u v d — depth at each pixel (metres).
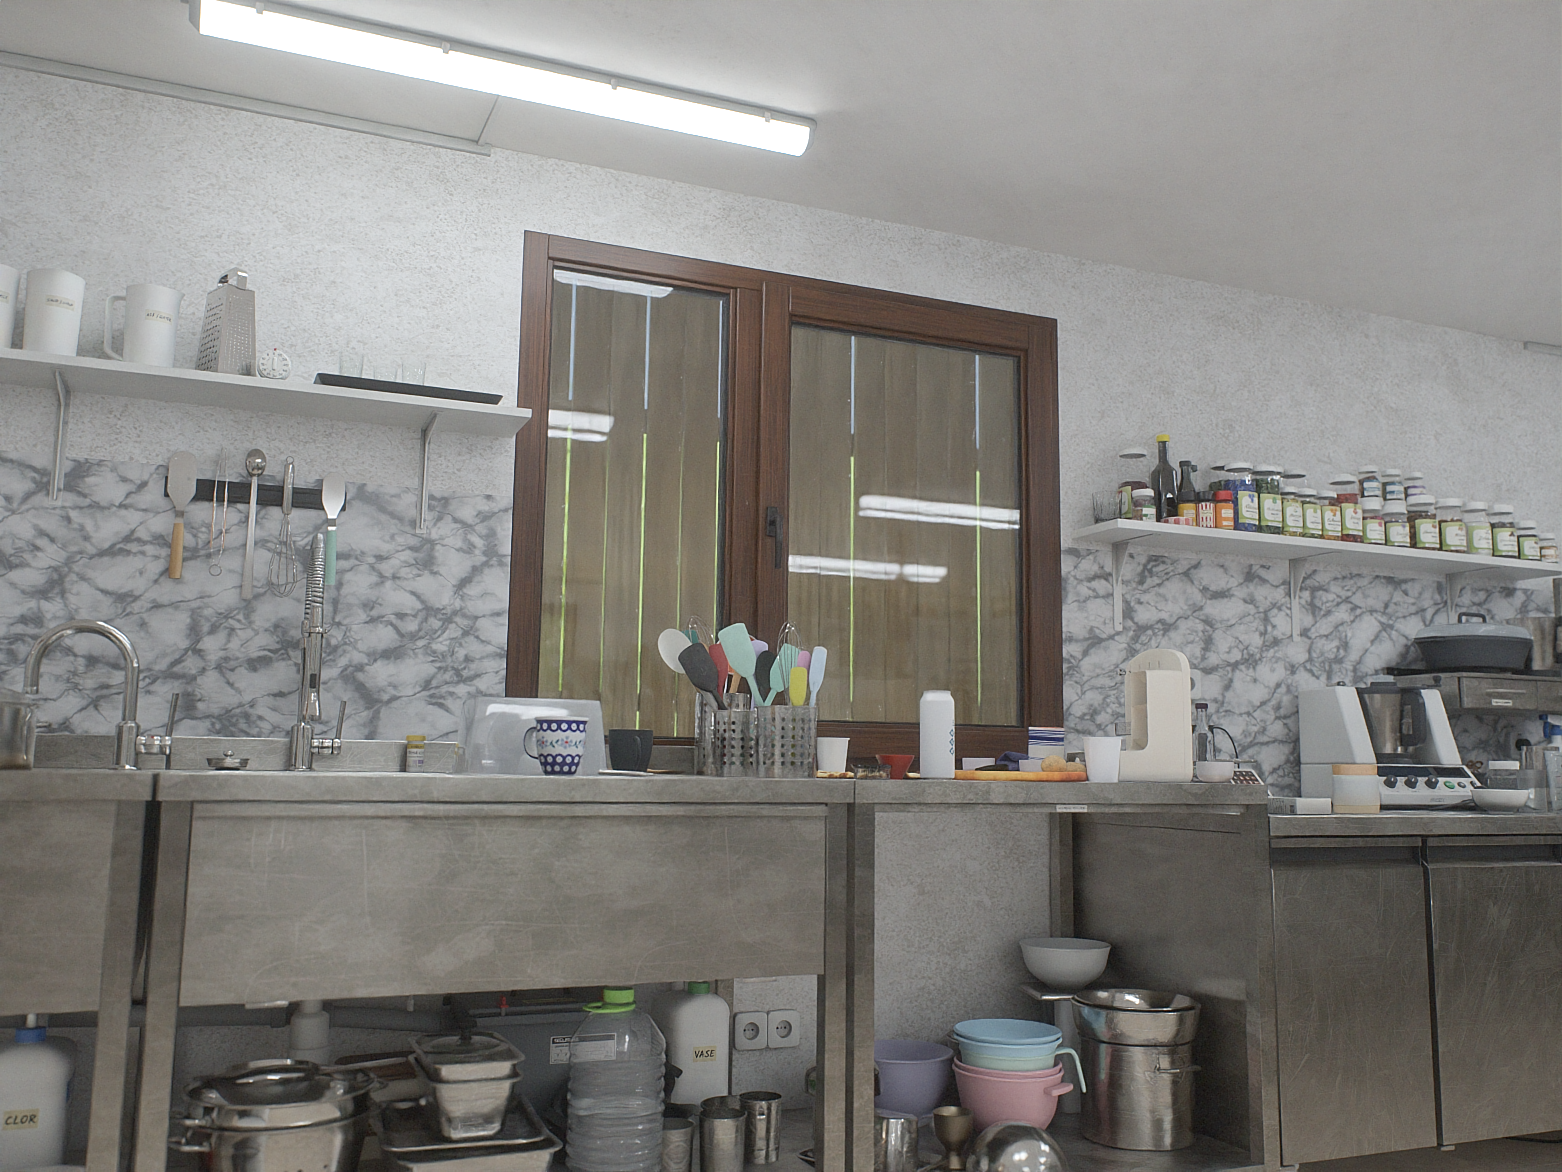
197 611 2.712
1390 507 3.799
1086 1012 2.843
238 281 2.681
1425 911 2.958
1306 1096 2.750
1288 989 2.765
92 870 1.941
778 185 3.257
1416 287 3.876
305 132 2.913
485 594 2.942
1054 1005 3.135
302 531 2.810
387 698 2.835
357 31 2.545
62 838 1.932
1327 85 2.750
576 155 3.112
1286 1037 2.748
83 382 2.609
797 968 2.342
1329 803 2.904
